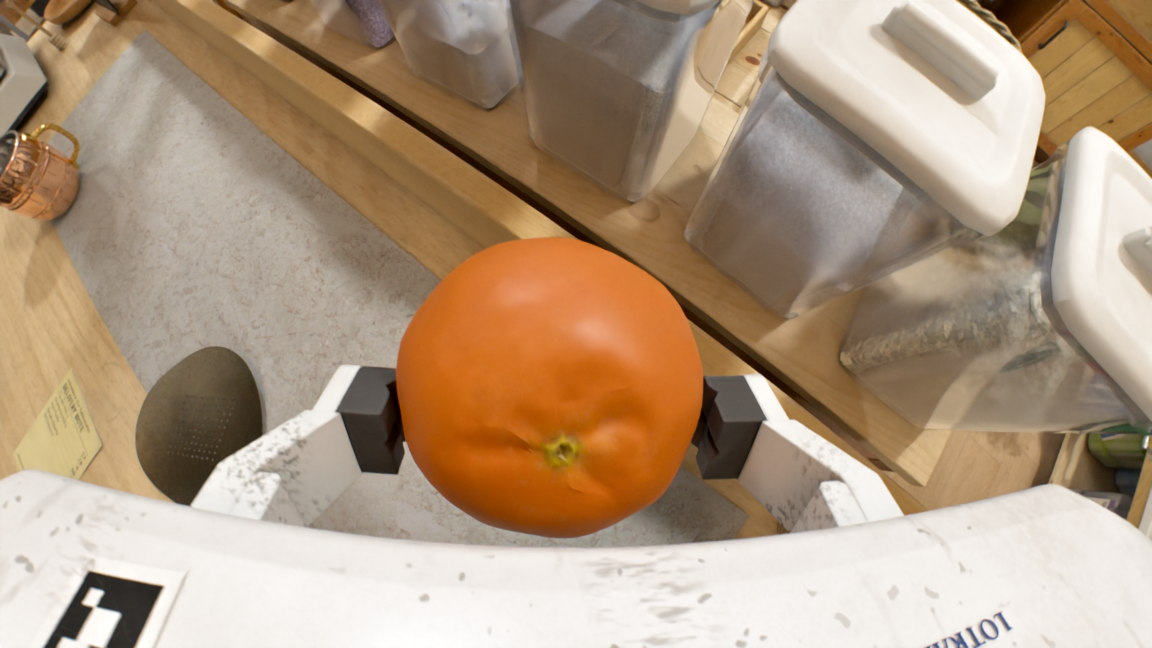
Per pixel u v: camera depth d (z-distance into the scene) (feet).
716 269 0.997
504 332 0.222
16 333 1.103
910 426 0.903
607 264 0.260
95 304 1.109
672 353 0.249
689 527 0.947
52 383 1.057
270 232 1.135
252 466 0.206
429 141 0.848
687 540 0.941
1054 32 2.981
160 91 1.299
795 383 0.943
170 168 1.209
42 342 1.091
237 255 1.124
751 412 0.274
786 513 0.260
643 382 0.232
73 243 1.167
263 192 1.166
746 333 0.964
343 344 1.059
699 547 0.164
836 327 0.961
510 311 0.224
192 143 1.226
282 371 1.047
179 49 1.353
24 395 1.049
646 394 0.233
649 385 0.234
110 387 1.051
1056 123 3.655
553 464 0.232
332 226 1.131
